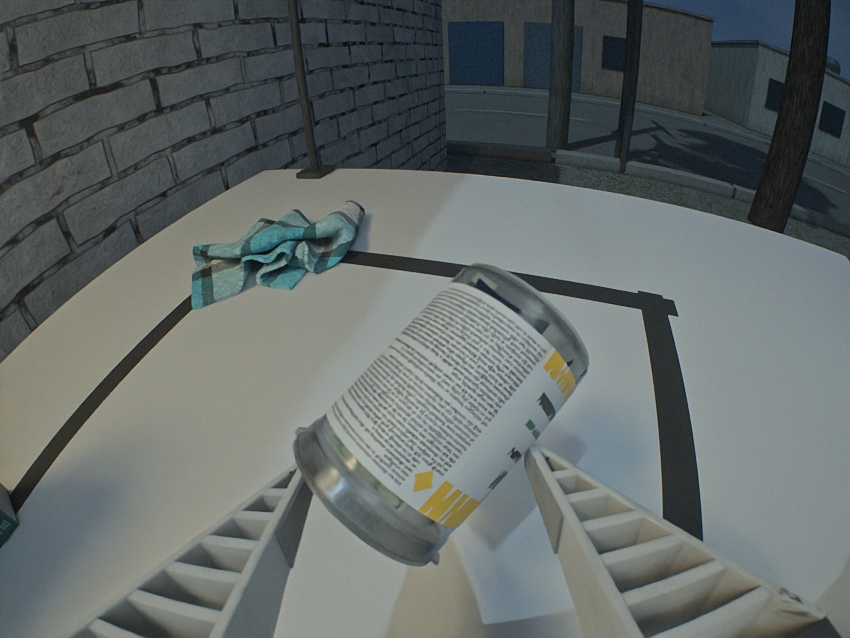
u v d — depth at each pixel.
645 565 0.065
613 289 0.369
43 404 0.260
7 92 0.279
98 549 0.164
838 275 0.391
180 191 0.739
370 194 0.606
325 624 0.152
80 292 0.435
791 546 0.144
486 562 0.179
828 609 0.100
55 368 0.303
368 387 0.112
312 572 0.176
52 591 0.128
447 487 0.099
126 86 0.514
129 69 0.504
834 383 0.237
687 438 0.226
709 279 0.382
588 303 0.353
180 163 0.716
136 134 0.580
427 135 2.219
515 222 0.498
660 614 0.055
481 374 0.103
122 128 0.543
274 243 0.414
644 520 0.076
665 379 0.271
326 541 0.191
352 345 0.321
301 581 0.171
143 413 0.261
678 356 0.289
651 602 0.053
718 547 0.161
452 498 0.101
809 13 1.200
